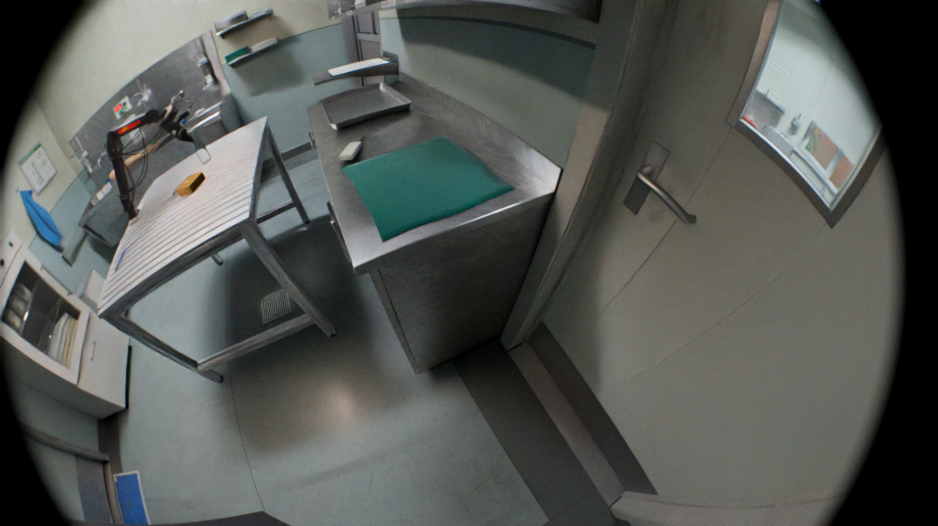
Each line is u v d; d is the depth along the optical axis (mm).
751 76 148
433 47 716
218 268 1575
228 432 955
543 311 991
